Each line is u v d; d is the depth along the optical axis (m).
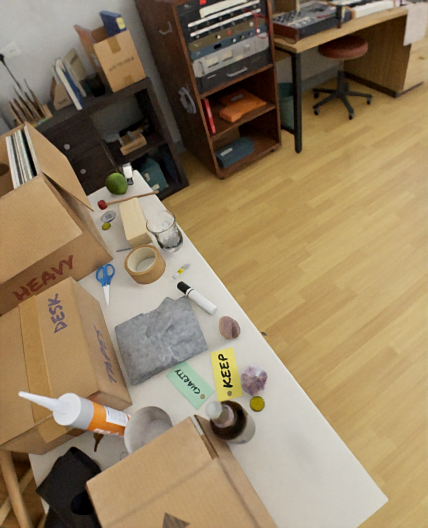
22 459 0.671
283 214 1.854
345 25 1.645
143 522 0.374
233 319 0.681
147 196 1.019
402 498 0.972
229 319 0.670
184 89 1.613
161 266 0.804
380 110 2.319
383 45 2.174
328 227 1.737
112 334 0.738
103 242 0.895
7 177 0.869
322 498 0.480
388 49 2.160
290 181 2.011
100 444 0.592
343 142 2.155
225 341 0.679
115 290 0.814
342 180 1.935
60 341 0.597
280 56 2.215
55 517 0.505
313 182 1.969
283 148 2.228
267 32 1.572
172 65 1.635
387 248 1.589
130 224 0.884
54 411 0.454
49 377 0.554
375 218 1.716
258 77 1.916
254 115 1.909
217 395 0.613
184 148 2.401
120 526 0.374
